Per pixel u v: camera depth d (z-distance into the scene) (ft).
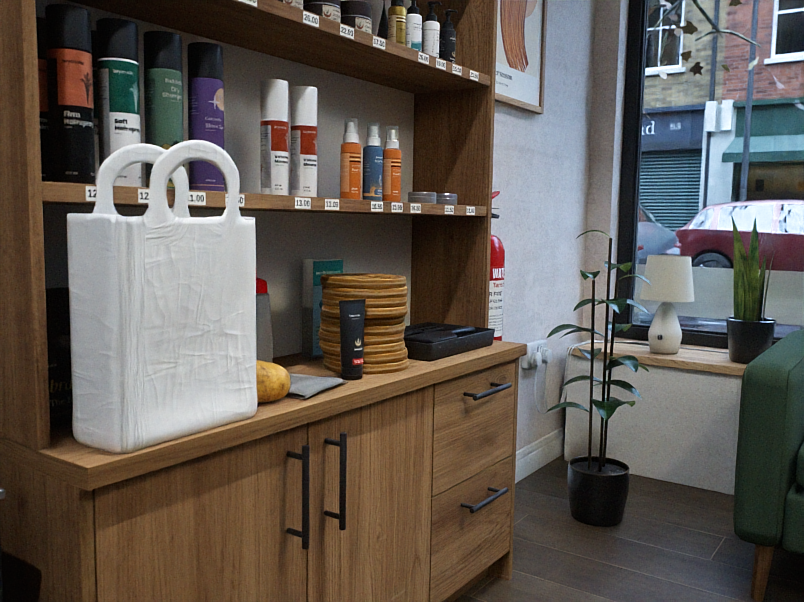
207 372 3.443
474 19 6.103
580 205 9.865
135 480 3.173
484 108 6.114
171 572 3.367
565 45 9.091
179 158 3.148
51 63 3.251
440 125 6.365
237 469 3.654
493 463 5.931
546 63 8.689
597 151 9.938
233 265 3.491
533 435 9.173
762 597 6.049
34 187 3.021
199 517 3.478
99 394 3.101
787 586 6.316
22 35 2.937
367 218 6.079
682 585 6.302
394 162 5.331
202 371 3.417
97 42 3.474
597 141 9.927
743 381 5.884
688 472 8.722
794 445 5.876
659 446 8.892
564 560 6.735
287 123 4.409
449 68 5.544
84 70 3.293
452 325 6.243
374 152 5.147
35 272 3.050
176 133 3.737
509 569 6.326
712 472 8.568
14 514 3.268
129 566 3.180
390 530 4.797
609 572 6.517
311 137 4.580
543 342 8.954
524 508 7.954
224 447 3.486
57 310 3.440
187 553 3.435
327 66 5.391
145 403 3.164
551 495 8.349
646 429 8.966
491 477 5.920
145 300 3.100
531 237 8.707
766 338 8.355
